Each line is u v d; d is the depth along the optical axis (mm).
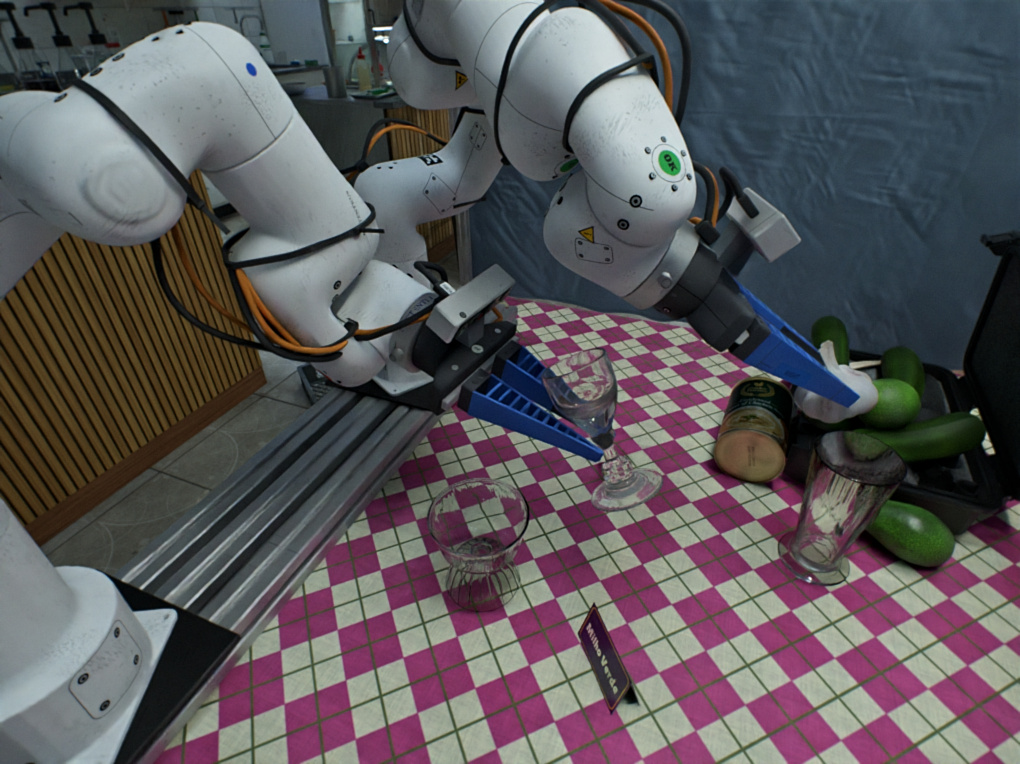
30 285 1407
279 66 4632
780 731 442
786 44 737
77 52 3456
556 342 956
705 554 585
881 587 550
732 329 401
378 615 529
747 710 455
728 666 486
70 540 1586
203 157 347
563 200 401
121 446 1721
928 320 853
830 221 833
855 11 700
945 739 436
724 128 823
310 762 427
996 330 679
